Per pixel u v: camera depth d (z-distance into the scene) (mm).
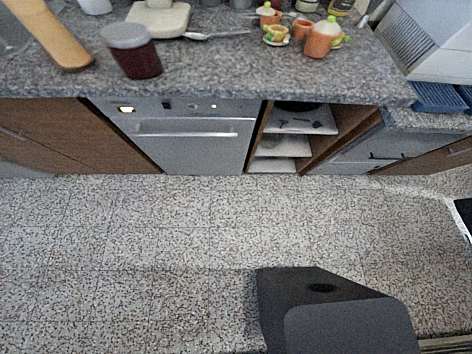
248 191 1216
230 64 420
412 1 528
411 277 1041
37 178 1162
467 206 1143
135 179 1203
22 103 459
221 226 1110
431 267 1070
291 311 497
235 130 641
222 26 495
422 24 504
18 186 1131
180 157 875
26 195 1110
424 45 502
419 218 1204
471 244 1141
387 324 494
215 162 950
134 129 575
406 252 1102
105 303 900
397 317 503
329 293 584
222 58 429
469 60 498
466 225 1152
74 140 671
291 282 725
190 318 898
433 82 585
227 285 974
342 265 1051
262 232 1109
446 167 1063
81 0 454
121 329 857
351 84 417
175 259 1015
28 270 937
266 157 1196
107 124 583
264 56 442
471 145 757
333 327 485
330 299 535
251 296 958
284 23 524
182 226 1096
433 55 485
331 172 1186
